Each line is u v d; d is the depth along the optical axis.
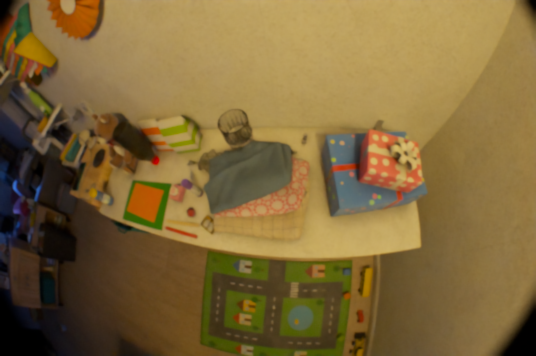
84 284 0.911
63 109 0.479
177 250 1.112
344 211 0.362
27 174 0.823
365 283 0.820
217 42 0.329
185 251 1.106
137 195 0.502
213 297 0.933
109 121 0.427
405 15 0.209
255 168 0.460
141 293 0.937
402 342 0.369
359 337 0.669
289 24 0.287
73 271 0.969
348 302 0.828
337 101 0.460
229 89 0.456
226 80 0.428
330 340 0.709
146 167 0.554
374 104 0.445
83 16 0.167
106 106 0.502
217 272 1.019
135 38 0.290
